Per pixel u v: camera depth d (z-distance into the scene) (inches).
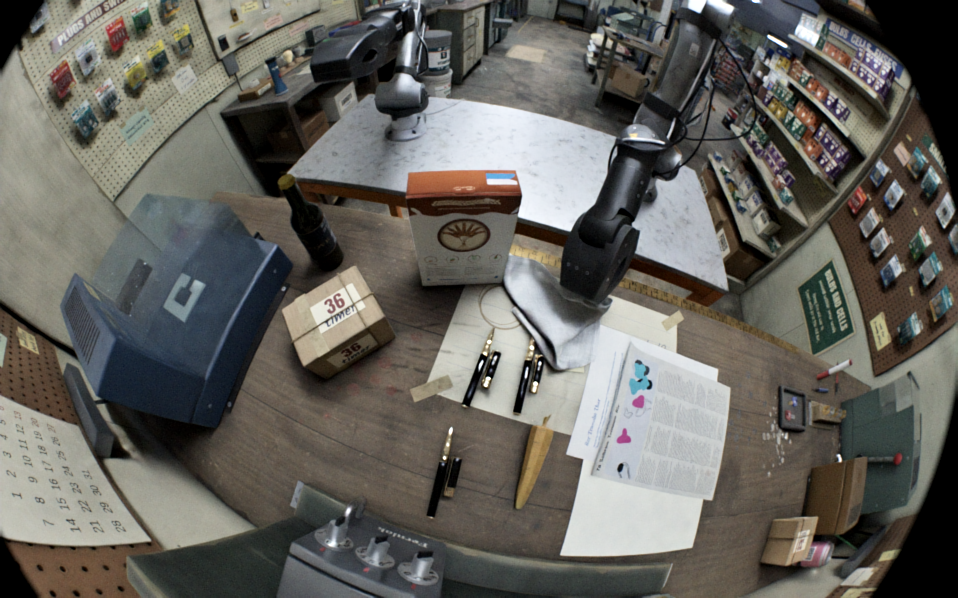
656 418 14.95
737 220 49.17
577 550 11.81
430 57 73.58
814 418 12.19
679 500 12.38
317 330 14.51
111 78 13.05
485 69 115.80
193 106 32.55
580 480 13.74
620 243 13.47
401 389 16.34
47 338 8.08
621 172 13.62
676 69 9.58
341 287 15.65
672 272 19.70
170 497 9.05
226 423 14.91
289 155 52.45
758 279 51.13
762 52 122.64
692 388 15.60
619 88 93.05
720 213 58.72
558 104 98.95
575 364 16.52
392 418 15.60
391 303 18.77
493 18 116.98
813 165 22.90
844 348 20.21
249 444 14.45
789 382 14.78
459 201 12.61
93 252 12.53
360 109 29.32
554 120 27.76
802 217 33.13
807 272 33.47
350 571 5.82
